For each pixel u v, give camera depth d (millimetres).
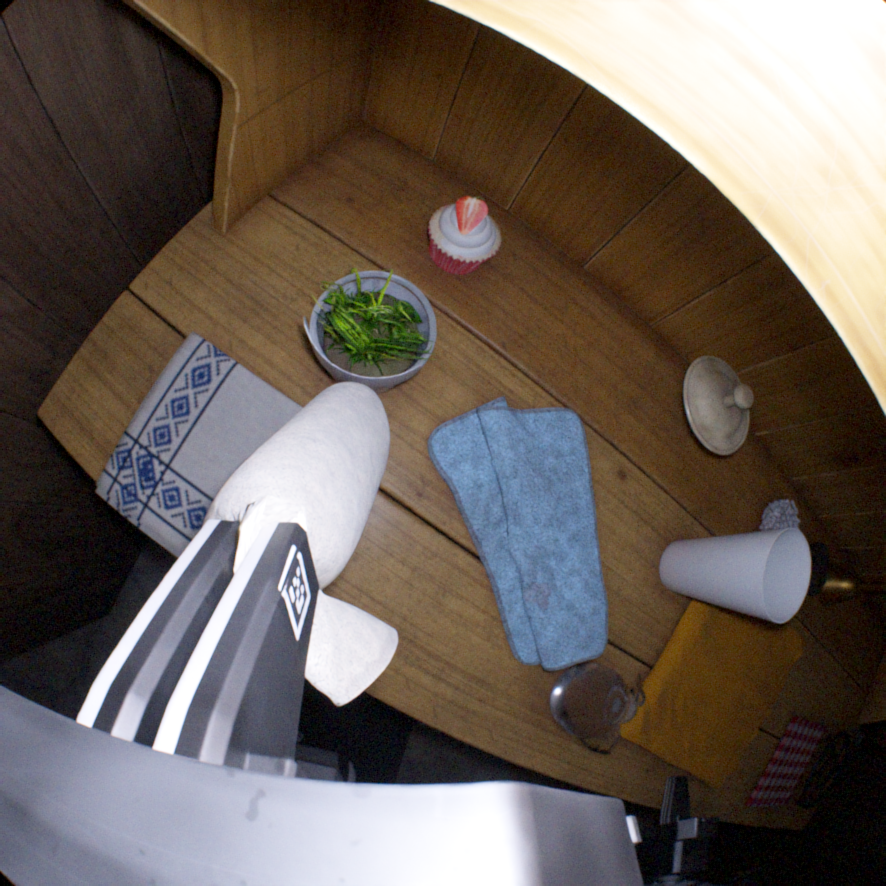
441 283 413
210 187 493
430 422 390
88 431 315
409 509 380
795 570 310
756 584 282
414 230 416
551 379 424
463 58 291
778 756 429
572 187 367
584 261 444
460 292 416
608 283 450
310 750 812
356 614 143
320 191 400
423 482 381
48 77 157
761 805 409
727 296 357
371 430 221
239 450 341
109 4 147
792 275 285
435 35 278
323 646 99
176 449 325
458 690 360
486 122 349
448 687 358
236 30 180
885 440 321
